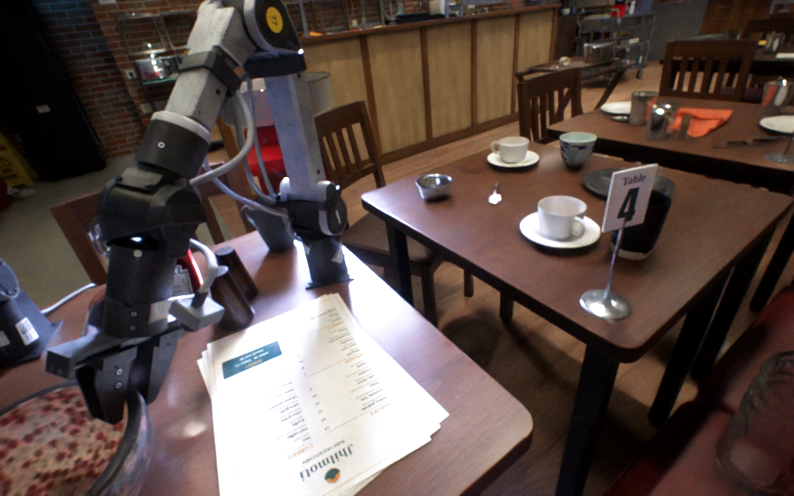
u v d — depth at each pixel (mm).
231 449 410
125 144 4767
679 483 590
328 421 426
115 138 4688
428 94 3395
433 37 3222
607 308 525
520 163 1038
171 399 480
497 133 3871
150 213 347
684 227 690
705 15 5666
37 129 3866
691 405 709
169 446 423
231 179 965
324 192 569
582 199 828
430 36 3202
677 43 2018
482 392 439
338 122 1426
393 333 538
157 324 384
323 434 413
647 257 625
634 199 456
